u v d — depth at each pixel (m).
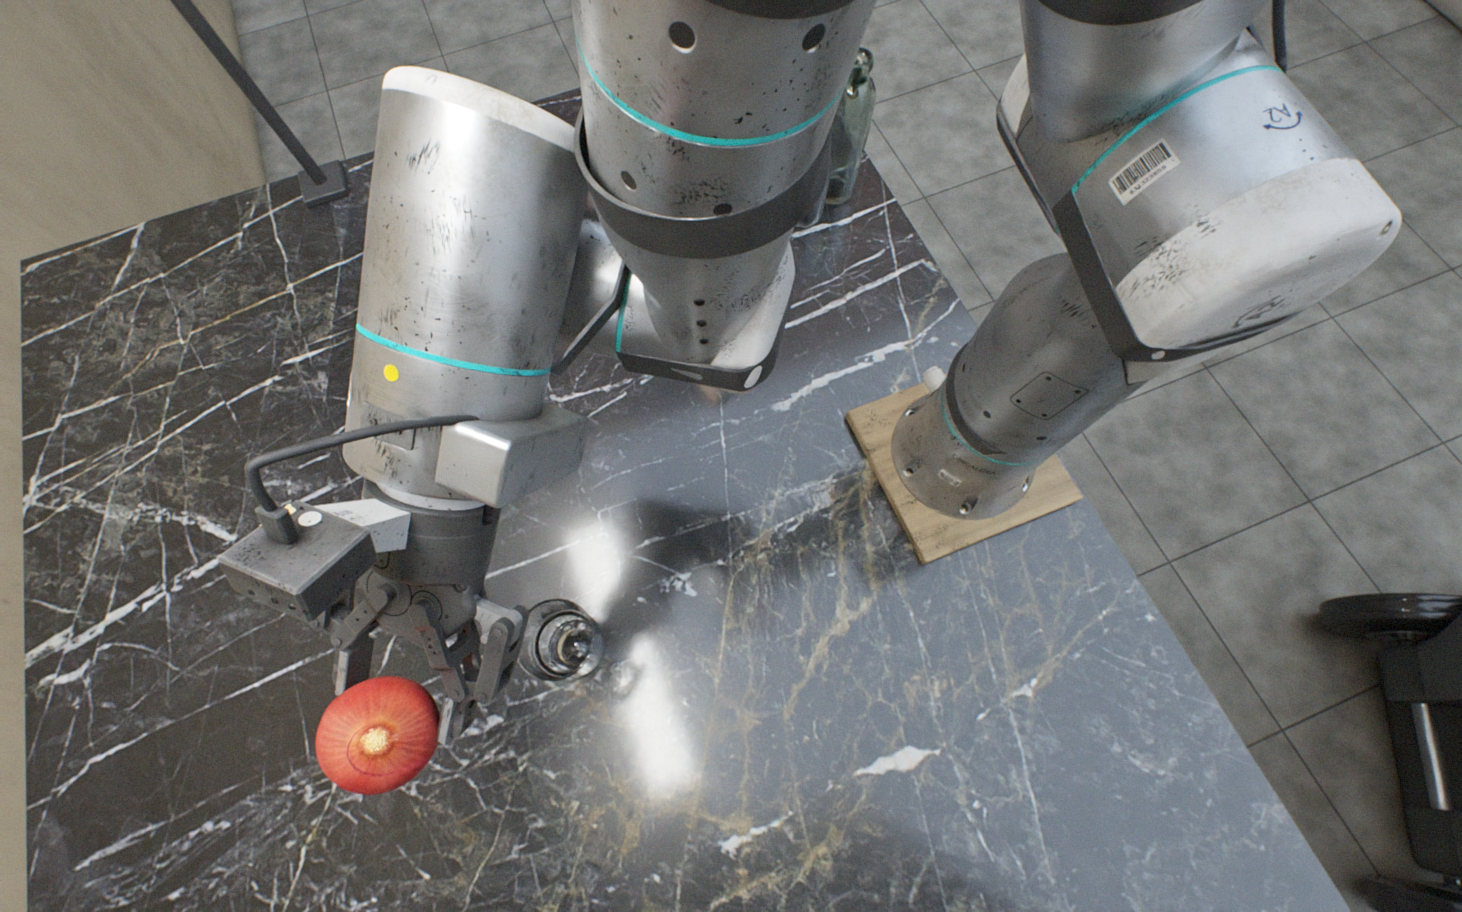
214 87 1.815
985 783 0.598
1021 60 0.368
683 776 0.608
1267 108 0.297
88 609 0.683
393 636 0.663
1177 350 0.344
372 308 0.287
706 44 0.177
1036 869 0.573
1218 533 1.465
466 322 0.284
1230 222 0.293
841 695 0.629
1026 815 0.588
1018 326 0.438
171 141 1.472
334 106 2.026
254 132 1.977
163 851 0.601
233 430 0.752
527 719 0.631
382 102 0.270
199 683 0.653
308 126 2.000
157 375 0.781
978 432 0.542
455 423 0.291
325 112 2.018
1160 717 0.613
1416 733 1.250
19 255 0.932
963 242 1.767
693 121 0.204
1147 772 0.597
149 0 1.631
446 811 0.605
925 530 0.668
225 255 0.842
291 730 0.634
